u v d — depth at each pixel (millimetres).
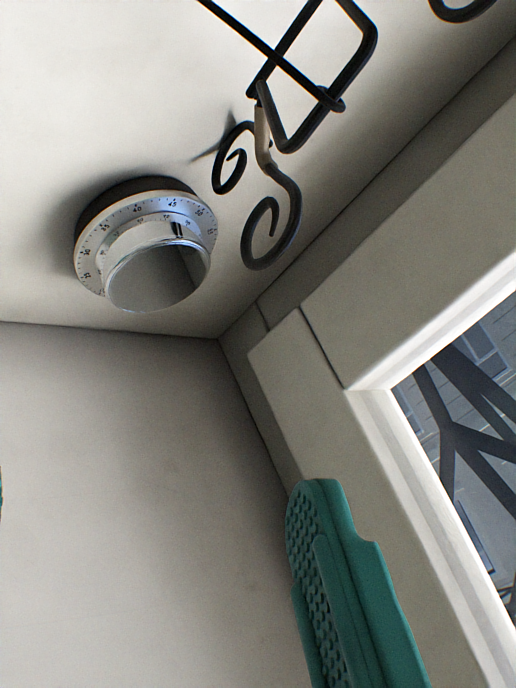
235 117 275
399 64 282
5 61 201
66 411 329
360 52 155
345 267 350
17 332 341
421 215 313
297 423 368
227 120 274
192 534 330
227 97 262
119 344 392
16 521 267
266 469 406
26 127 231
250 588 330
